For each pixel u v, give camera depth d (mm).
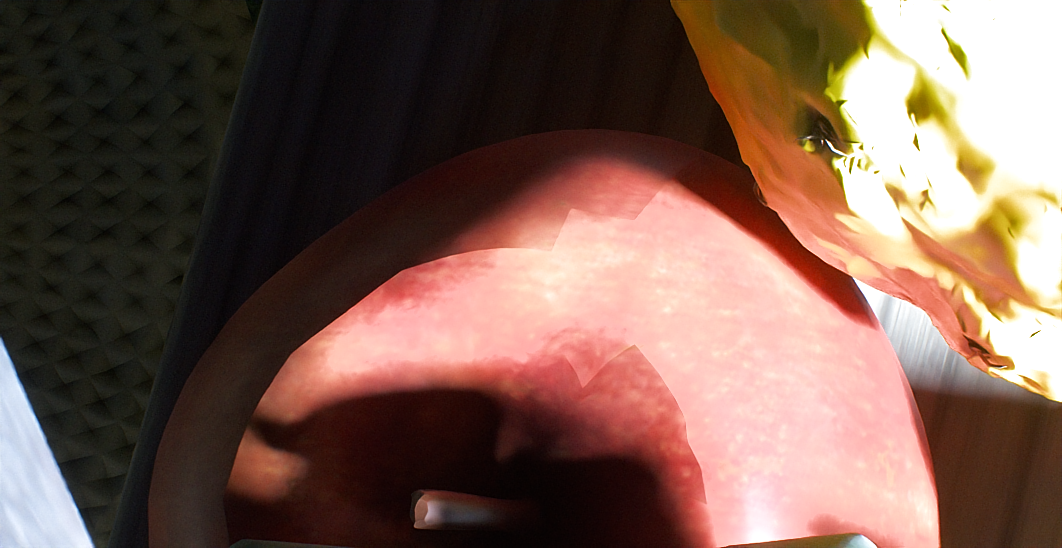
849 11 160
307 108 257
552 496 194
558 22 252
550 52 252
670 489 184
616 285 186
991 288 175
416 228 194
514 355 189
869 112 163
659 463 184
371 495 191
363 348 190
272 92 258
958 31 155
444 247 191
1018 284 169
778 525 182
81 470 544
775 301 191
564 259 187
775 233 197
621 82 249
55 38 556
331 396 190
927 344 238
